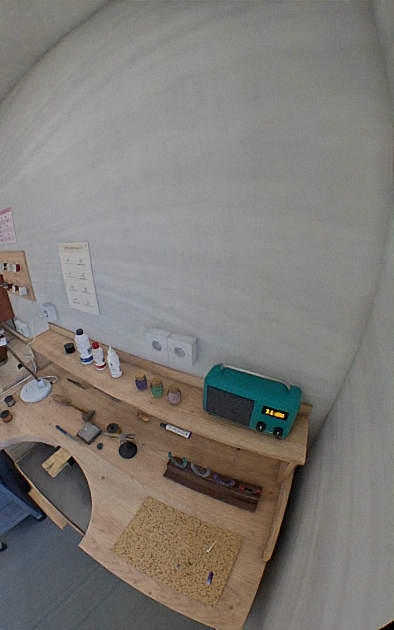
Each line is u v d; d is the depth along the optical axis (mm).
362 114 273
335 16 187
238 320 580
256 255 498
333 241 403
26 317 1306
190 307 639
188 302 636
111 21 380
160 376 781
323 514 293
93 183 645
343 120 297
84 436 690
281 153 387
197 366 709
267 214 452
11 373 1109
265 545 351
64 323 1040
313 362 515
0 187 972
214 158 456
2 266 1126
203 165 474
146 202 582
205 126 433
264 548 344
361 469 247
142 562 327
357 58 219
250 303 547
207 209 512
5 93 695
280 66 301
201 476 533
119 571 301
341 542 184
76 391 934
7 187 929
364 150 302
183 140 470
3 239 1120
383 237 344
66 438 690
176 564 325
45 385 928
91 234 727
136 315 757
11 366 1172
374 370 327
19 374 959
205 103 409
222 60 344
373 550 116
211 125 426
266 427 496
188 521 436
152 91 445
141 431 746
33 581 512
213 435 539
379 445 227
